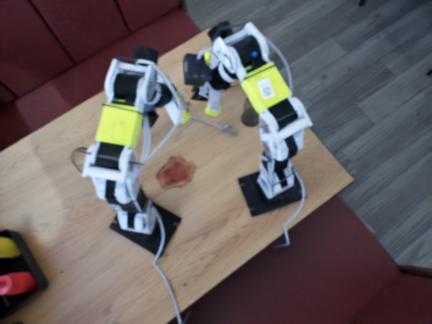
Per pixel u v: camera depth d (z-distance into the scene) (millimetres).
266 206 974
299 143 675
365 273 1203
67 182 1012
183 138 1052
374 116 1885
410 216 1713
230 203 987
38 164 1030
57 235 964
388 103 1909
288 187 924
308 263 1215
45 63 1359
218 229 965
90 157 601
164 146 1044
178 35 1521
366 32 2057
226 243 953
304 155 1031
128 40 1515
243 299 1180
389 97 1920
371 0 2132
